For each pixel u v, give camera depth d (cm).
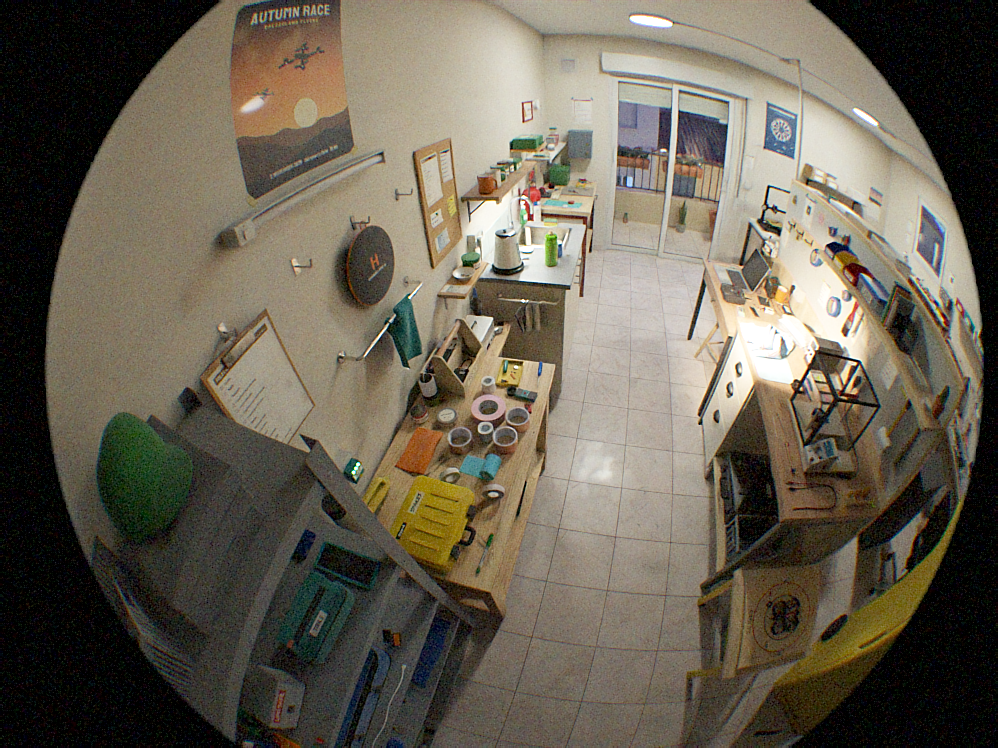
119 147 14.7
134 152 20.9
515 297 201.5
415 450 132.4
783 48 98.3
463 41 126.7
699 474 198.2
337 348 101.3
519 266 199.1
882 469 83.6
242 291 63.6
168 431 35.1
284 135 61.3
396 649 76.2
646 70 251.7
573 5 144.4
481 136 177.4
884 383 92.4
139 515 21.1
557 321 205.2
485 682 121.8
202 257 50.5
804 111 214.3
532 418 142.4
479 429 133.3
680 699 101.7
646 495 192.4
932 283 149.6
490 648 135.6
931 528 56.2
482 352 166.4
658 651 125.8
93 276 21.5
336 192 86.7
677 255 394.6
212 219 50.3
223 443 45.0
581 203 300.2
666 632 132.7
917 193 131.4
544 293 195.0
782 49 101.7
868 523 83.0
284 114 58.2
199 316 52.8
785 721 54.7
